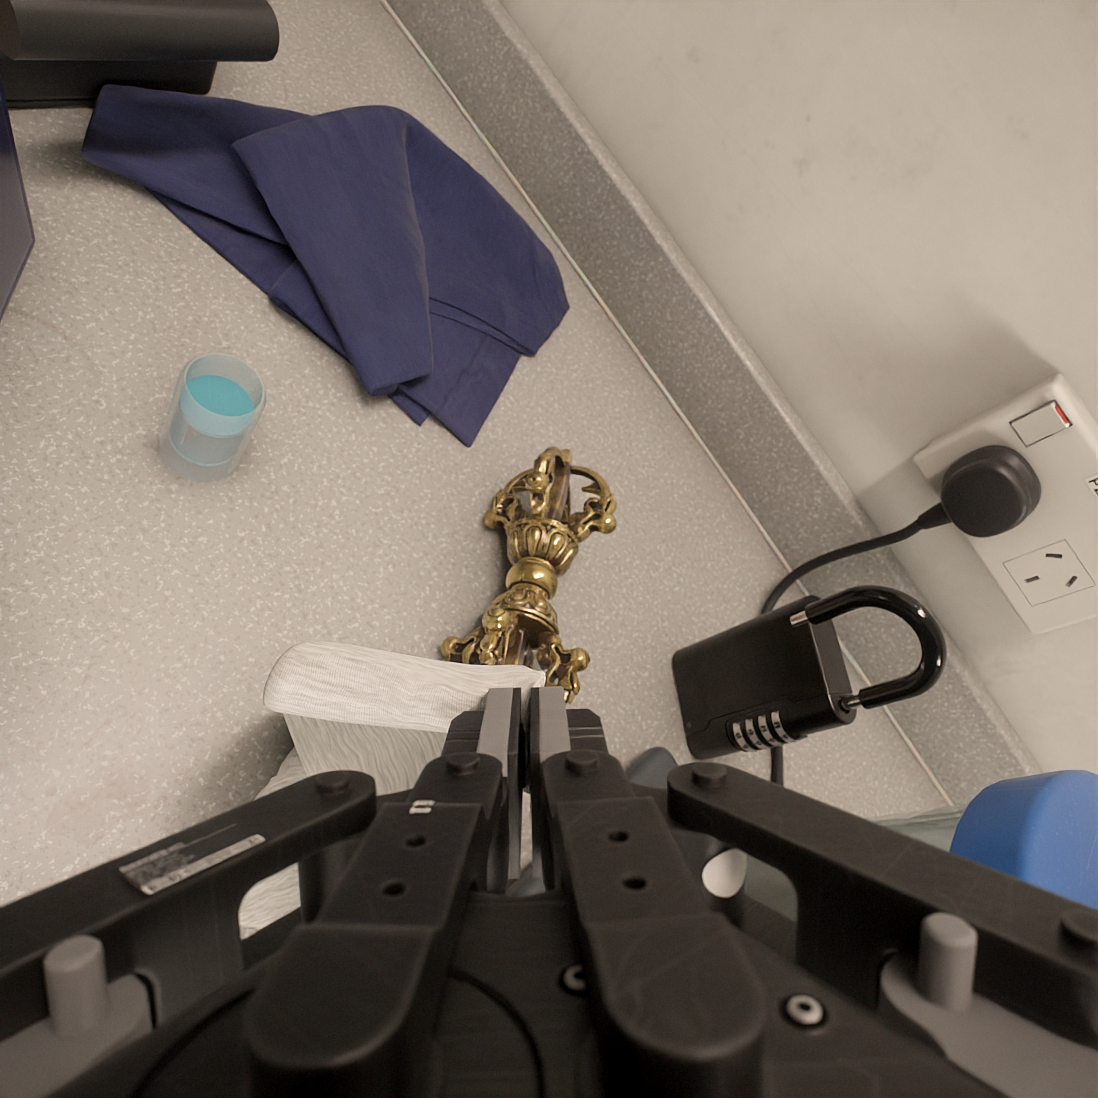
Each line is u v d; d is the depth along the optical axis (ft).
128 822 0.747
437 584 1.069
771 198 1.322
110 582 0.827
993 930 0.233
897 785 1.485
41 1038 0.224
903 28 1.093
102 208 1.006
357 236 1.161
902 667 1.496
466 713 0.486
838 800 1.366
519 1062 0.190
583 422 1.387
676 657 1.257
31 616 0.770
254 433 1.001
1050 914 0.240
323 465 1.042
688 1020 0.168
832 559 1.379
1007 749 1.426
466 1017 0.206
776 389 1.446
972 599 1.406
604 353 1.509
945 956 0.230
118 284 0.975
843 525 1.445
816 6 1.150
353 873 0.245
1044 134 1.045
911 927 0.253
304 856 0.309
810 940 0.287
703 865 0.332
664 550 1.371
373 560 1.027
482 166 1.536
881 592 0.908
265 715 0.865
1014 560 1.221
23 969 0.224
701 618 1.353
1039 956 0.221
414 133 1.282
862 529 1.426
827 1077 0.183
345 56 1.432
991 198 1.118
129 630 0.819
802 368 1.423
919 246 1.208
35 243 0.932
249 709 0.857
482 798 0.332
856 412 1.394
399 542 1.061
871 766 1.462
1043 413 1.096
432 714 0.518
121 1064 0.190
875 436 1.391
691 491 1.487
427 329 1.166
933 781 1.552
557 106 1.437
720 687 1.164
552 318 1.436
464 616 1.073
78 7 0.794
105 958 0.245
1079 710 1.365
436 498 1.129
